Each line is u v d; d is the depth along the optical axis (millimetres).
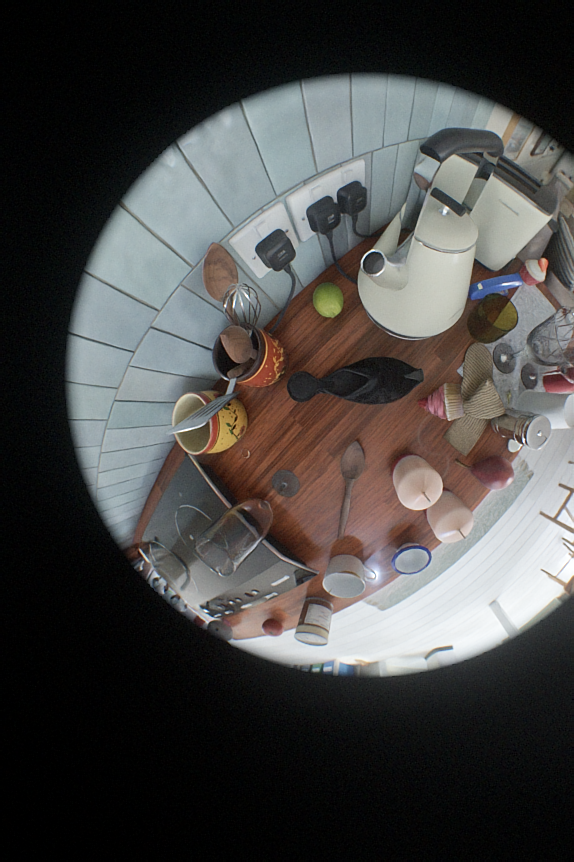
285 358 321
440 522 238
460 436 335
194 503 251
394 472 292
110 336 104
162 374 209
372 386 297
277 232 203
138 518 274
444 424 341
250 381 259
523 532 1095
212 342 269
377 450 335
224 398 191
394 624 960
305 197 194
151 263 110
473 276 383
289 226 217
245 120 65
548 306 376
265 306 319
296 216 212
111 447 150
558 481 1151
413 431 340
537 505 1128
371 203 302
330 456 332
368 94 90
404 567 275
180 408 249
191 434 271
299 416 341
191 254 146
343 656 830
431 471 249
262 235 192
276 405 343
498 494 1146
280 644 835
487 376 346
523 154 481
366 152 190
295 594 283
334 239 320
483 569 1053
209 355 280
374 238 392
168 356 204
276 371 293
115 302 93
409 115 144
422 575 1054
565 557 1000
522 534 1092
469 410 333
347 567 264
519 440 251
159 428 256
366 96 93
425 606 1000
